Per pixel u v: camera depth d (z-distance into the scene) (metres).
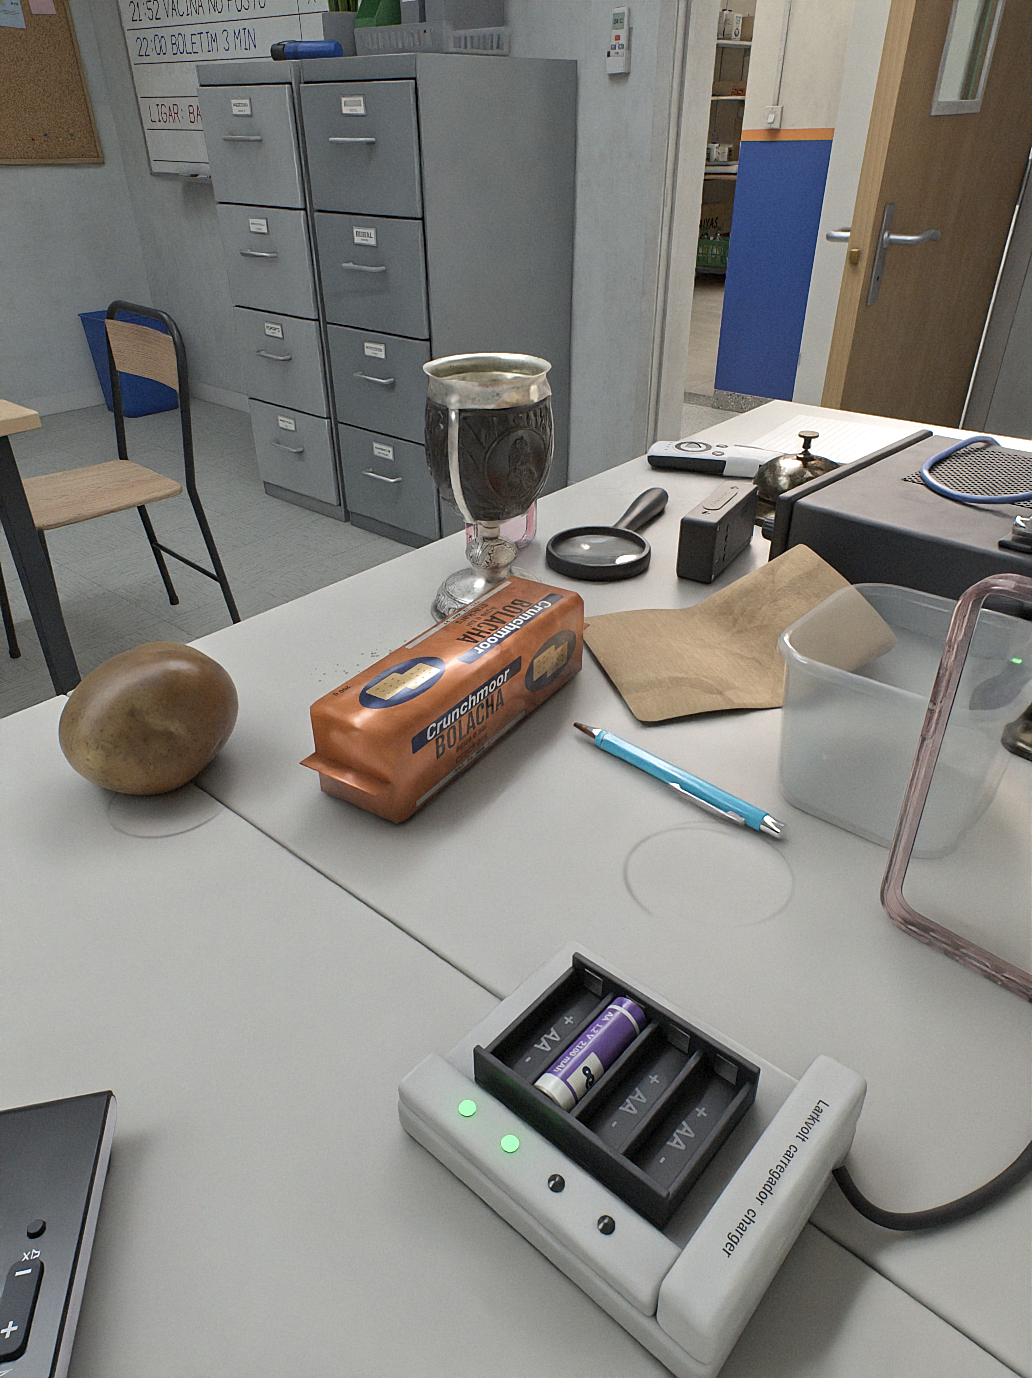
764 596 0.618
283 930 0.412
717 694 0.562
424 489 2.929
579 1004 0.352
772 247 4.084
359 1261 0.294
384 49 2.513
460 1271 0.291
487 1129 0.302
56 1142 0.306
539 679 0.550
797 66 3.753
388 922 0.416
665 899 0.426
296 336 3.048
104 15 4.111
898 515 0.624
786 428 1.044
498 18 2.792
